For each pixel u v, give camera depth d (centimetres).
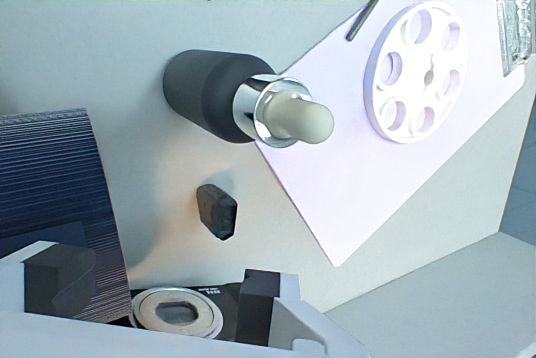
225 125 12.3
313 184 23.0
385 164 25.8
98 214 11.9
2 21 13.1
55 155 11.6
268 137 10.7
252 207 21.6
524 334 26.0
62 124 12.3
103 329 5.0
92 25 14.5
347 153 23.6
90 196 11.8
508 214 48.2
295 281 9.2
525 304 28.7
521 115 33.3
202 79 12.3
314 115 9.1
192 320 18.5
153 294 18.9
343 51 20.7
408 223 30.2
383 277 31.1
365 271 29.5
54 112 12.9
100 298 12.9
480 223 36.5
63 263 8.8
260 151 20.3
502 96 30.2
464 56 24.9
